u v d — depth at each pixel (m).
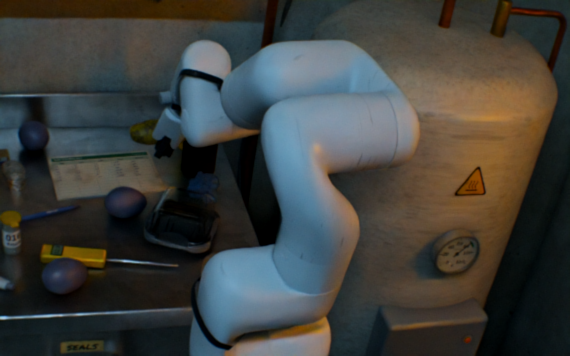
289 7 1.751
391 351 1.609
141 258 1.440
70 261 1.316
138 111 1.787
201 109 1.158
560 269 2.293
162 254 1.458
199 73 1.173
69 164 1.641
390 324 1.579
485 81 1.424
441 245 1.513
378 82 0.920
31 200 1.529
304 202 0.830
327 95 0.867
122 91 1.765
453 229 1.529
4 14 1.598
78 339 1.353
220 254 0.932
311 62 0.932
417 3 1.688
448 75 1.417
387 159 0.882
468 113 1.400
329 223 0.845
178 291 1.384
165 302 1.356
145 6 1.670
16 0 1.588
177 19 1.705
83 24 1.656
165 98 1.269
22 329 1.287
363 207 1.530
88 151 1.698
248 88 0.956
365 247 1.568
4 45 1.634
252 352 0.982
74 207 1.525
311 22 1.790
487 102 1.411
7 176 1.532
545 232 2.363
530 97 1.458
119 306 1.331
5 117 1.709
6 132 1.712
